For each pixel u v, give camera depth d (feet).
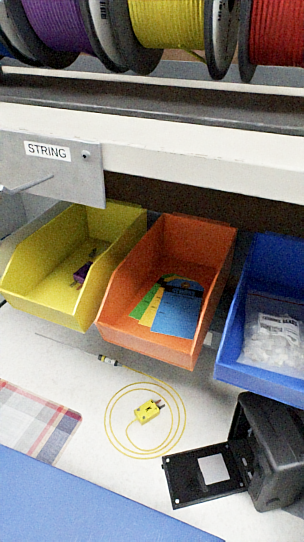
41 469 1.161
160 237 1.518
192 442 1.641
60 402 1.805
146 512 1.142
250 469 1.514
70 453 1.592
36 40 0.900
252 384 1.001
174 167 0.630
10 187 0.816
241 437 1.617
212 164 0.598
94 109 0.840
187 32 0.766
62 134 0.690
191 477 1.495
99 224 1.677
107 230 1.679
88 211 1.657
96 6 0.767
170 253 1.603
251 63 0.787
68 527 1.065
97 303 1.276
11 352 2.070
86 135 0.682
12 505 1.072
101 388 1.876
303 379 1.072
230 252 1.333
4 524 1.035
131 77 1.392
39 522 1.058
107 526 1.090
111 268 1.318
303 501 1.436
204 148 0.623
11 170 0.783
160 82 1.290
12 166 0.775
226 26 0.782
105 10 0.801
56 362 2.015
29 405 1.779
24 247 1.305
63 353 2.070
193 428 1.697
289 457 1.212
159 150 0.624
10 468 1.142
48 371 1.962
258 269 1.459
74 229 1.606
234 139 0.674
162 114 0.781
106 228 1.674
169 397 1.837
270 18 0.657
